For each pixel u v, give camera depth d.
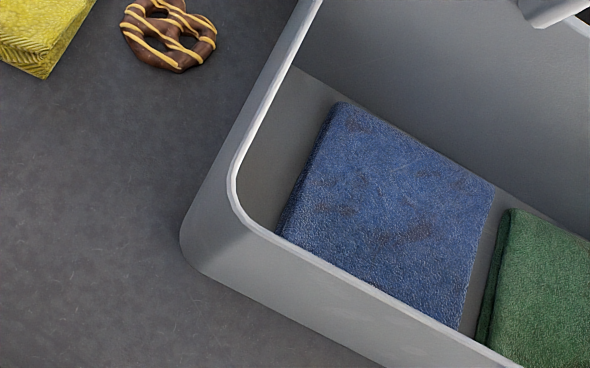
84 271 0.265
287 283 0.234
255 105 0.232
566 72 0.254
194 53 0.306
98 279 0.266
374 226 0.303
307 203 0.291
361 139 0.315
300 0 0.322
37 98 0.280
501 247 0.334
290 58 0.221
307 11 0.234
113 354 0.259
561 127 0.285
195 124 0.303
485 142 0.319
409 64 0.289
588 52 0.240
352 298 0.217
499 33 0.250
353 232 0.298
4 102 0.275
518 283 0.322
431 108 0.312
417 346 0.238
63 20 0.277
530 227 0.335
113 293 0.267
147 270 0.274
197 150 0.299
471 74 0.278
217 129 0.306
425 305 0.300
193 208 0.258
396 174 0.317
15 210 0.263
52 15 0.278
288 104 0.320
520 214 0.337
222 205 0.206
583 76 0.252
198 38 0.313
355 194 0.305
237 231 0.206
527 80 0.267
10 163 0.268
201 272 0.275
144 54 0.298
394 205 0.311
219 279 0.273
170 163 0.293
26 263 0.258
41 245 0.262
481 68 0.272
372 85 0.315
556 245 0.338
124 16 0.307
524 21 0.240
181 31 0.310
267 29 0.334
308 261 0.201
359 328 0.249
